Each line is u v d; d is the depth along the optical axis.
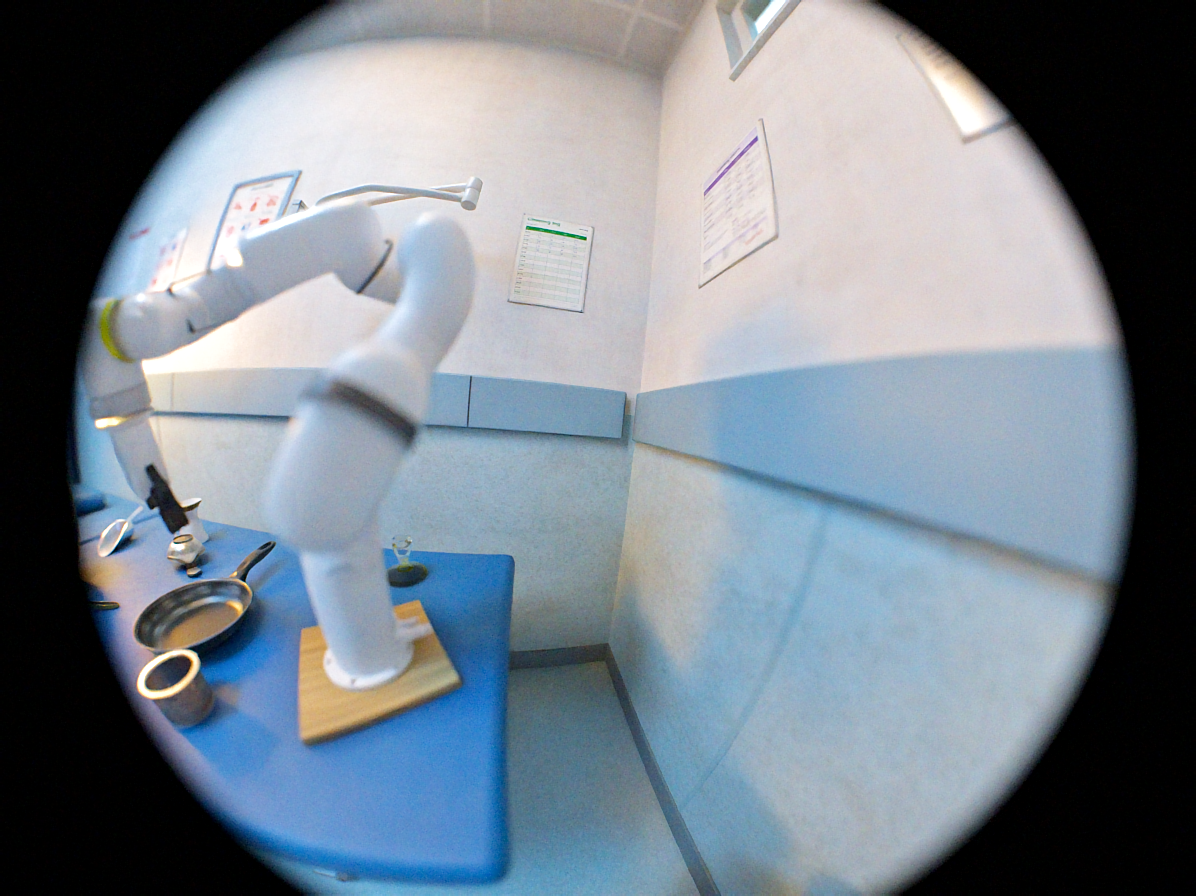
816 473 0.250
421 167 0.518
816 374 0.252
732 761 0.280
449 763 0.170
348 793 0.100
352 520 0.170
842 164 0.178
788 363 0.310
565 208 0.664
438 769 0.160
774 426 0.311
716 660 0.381
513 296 0.670
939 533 0.138
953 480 0.122
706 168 0.450
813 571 0.254
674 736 0.438
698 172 0.483
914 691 0.117
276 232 0.135
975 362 0.103
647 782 0.466
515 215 0.631
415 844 0.083
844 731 0.159
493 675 0.301
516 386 0.694
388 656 0.248
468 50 0.413
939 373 0.132
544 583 0.819
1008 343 0.083
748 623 0.335
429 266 0.226
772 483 0.332
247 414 0.469
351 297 0.543
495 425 0.694
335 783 0.103
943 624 0.116
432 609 0.403
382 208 0.515
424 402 0.210
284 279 0.168
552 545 0.808
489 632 0.381
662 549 0.612
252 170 0.299
